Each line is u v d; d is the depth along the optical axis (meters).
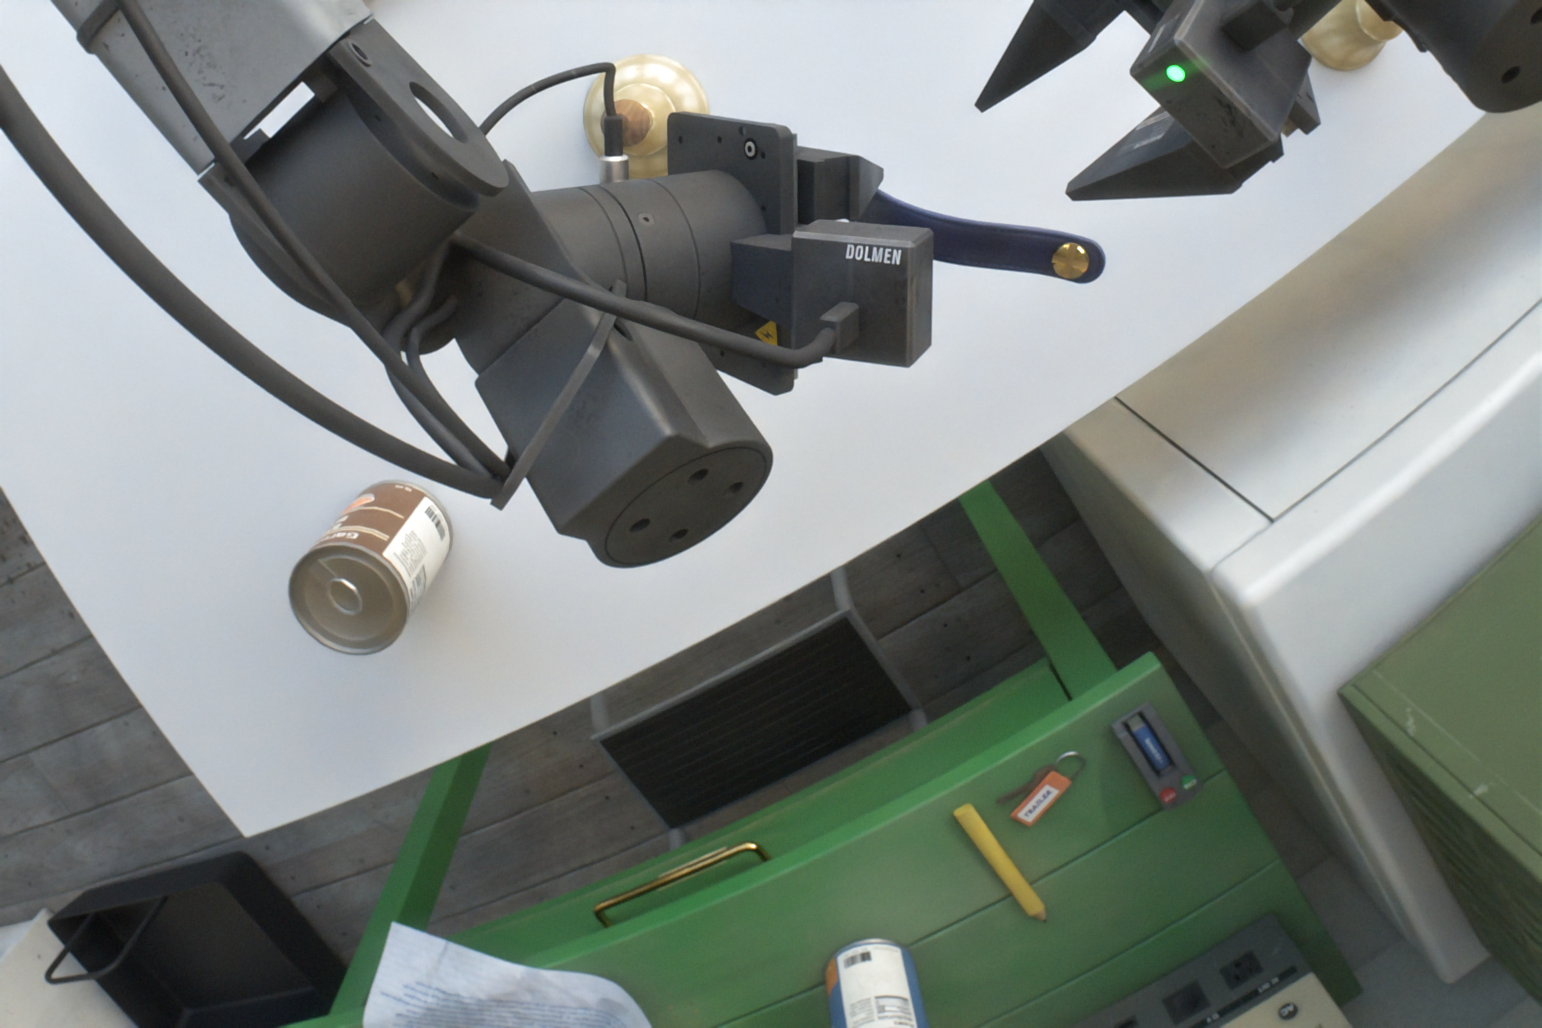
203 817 1.328
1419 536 0.601
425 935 0.697
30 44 0.670
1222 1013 0.587
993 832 0.674
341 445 0.655
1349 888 0.824
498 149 0.676
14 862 1.294
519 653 0.646
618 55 0.683
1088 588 1.412
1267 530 0.648
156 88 0.252
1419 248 0.881
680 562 0.656
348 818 1.341
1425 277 0.828
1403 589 0.597
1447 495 0.604
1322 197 0.690
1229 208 0.687
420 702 0.640
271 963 1.289
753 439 0.283
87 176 0.664
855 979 0.617
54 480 0.643
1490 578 0.577
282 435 0.654
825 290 0.330
